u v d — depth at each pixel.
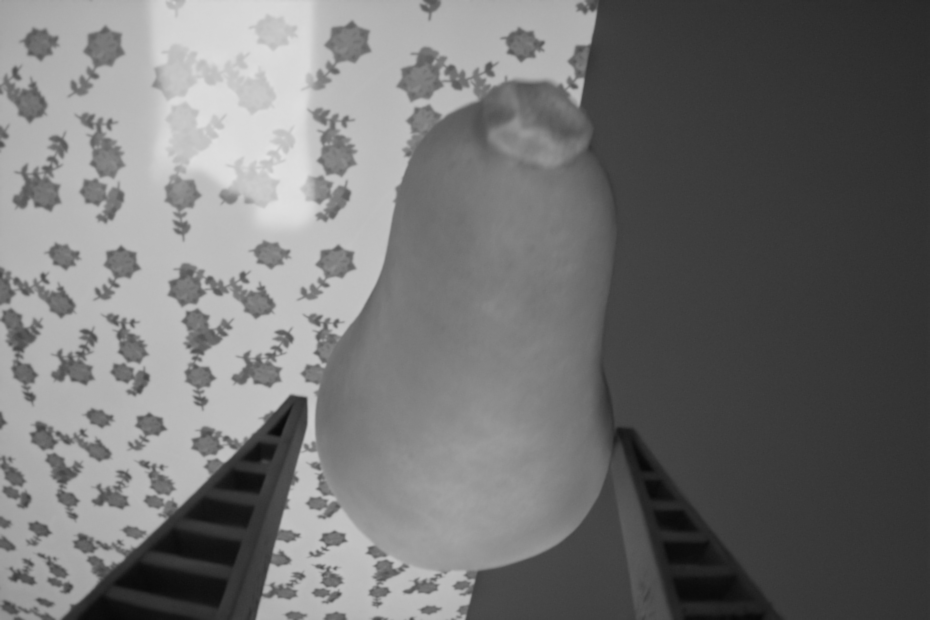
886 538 0.179
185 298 0.462
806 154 0.225
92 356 0.473
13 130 0.370
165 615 0.092
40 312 0.444
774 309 0.247
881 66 0.182
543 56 0.414
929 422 0.166
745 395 0.265
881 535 0.181
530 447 0.118
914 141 0.171
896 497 0.177
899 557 0.171
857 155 0.198
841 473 0.204
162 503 0.568
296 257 0.461
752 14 0.248
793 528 0.227
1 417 0.487
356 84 0.404
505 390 0.106
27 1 0.329
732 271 0.275
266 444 0.135
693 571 0.112
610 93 0.389
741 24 0.257
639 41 0.349
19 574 0.601
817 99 0.216
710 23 0.280
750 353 0.262
